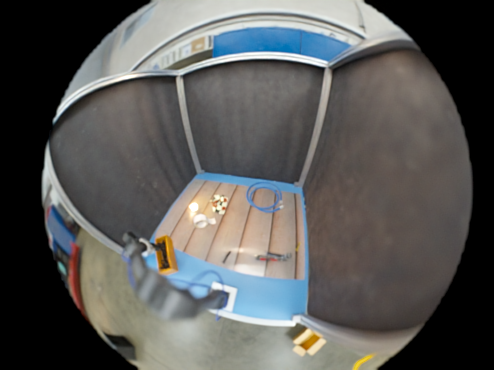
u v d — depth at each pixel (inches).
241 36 15.16
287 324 11.83
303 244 25.28
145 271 5.70
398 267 3.25
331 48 13.01
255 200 35.69
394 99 3.74
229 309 13.82
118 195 13.31
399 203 5.19
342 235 13.46
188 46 22.25
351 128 12.99
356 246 9.96
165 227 26.08
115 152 11.06
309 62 14.05
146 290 4.34
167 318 3.51
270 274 20.22
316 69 15.75
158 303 3.93
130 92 8.91
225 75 20.37
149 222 22.79
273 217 31.29
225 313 13.47
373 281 5.20
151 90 13.93
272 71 18.59
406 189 4.49
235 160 39.46
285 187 40.61
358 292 6.24
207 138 35.05
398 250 3.94
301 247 24.72
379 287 4.13
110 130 8.37
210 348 13.42
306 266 21.16
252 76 20.15
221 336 19.24
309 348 11.70
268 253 18.67
